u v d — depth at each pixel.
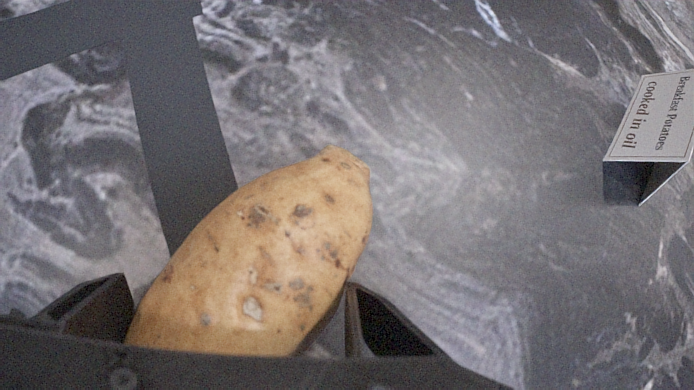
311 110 0.181
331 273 0.128
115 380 0.056
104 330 0.114
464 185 0.190
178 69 0.172
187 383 0.060
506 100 0.203
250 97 0.177
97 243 0.153
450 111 0.195
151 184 0.162
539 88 0.210
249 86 0.177
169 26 0.174
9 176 0.148
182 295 0.114
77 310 0.100
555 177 0.202
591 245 0.200
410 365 0.066
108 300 0.119
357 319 0.108
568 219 0.199
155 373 0.061
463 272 0.183
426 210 0.184
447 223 0.185
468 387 0.062
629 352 0.196
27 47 0.158
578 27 0.227
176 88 0.170
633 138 0.204
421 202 0.184
